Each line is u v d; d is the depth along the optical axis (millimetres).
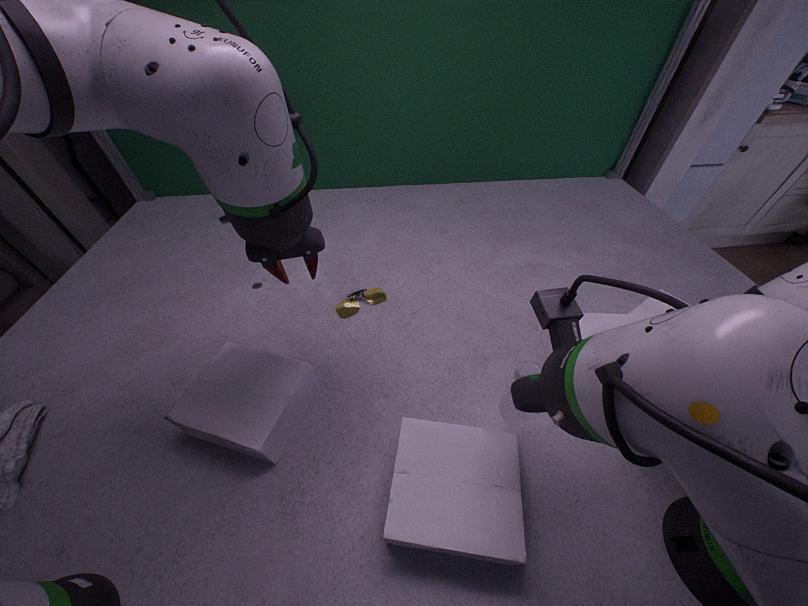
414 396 614
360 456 537
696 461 174
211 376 556
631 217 1077
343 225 1038
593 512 481
